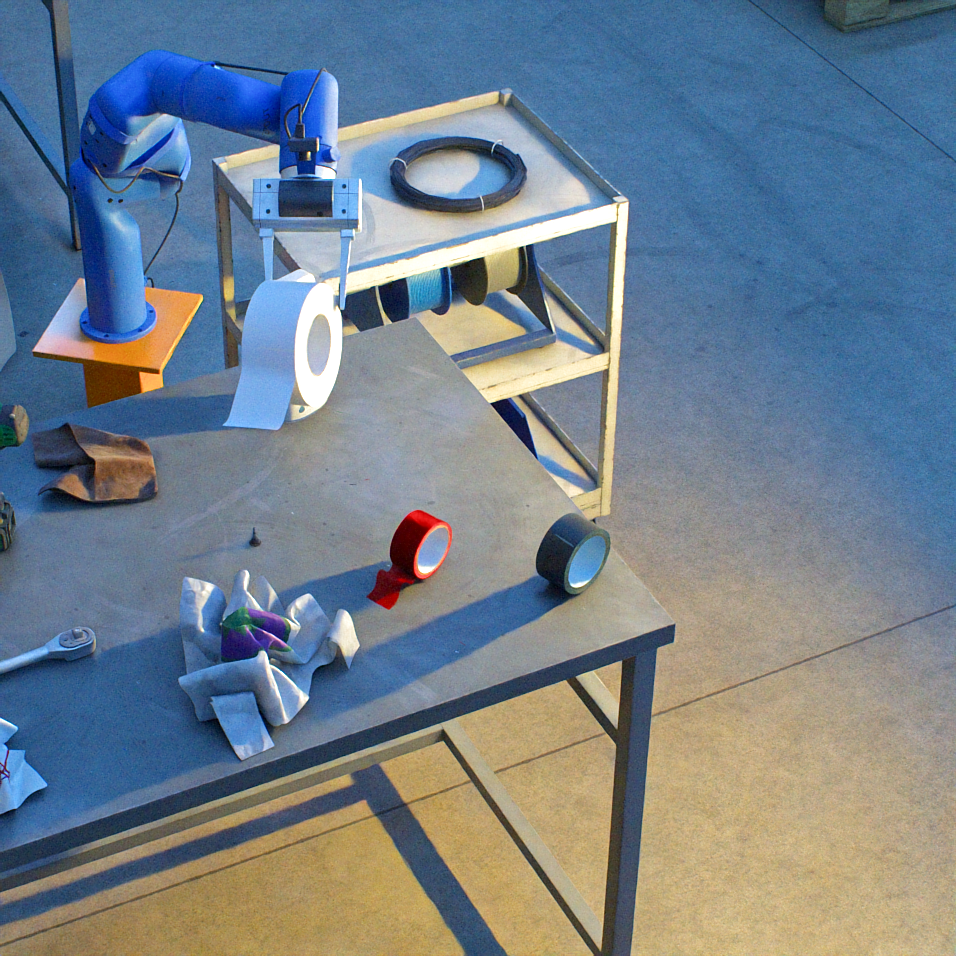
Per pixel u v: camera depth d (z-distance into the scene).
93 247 3.651
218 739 2.932
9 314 4.997
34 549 3.217
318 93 2.984
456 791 4.044
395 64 6.089
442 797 4.032
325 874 3.889
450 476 3.354
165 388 3.514
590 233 5.452
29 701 2.981
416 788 4.048
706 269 5.339
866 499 4.688
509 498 3.317
